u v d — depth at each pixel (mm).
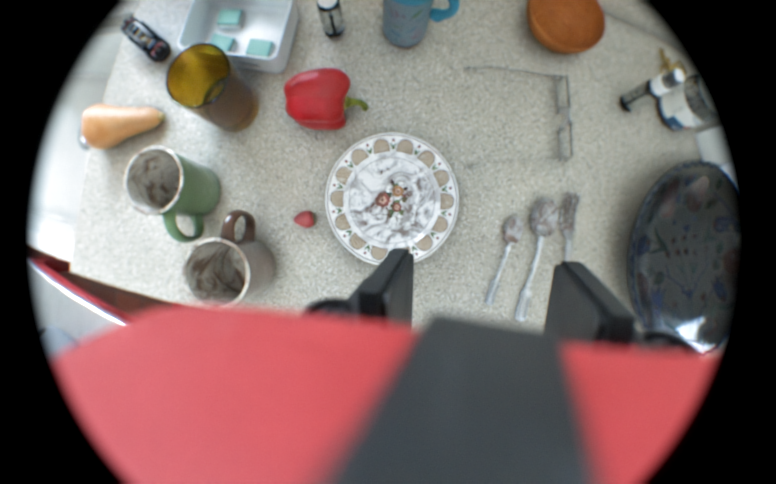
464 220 436
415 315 438
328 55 431
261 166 432
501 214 437
